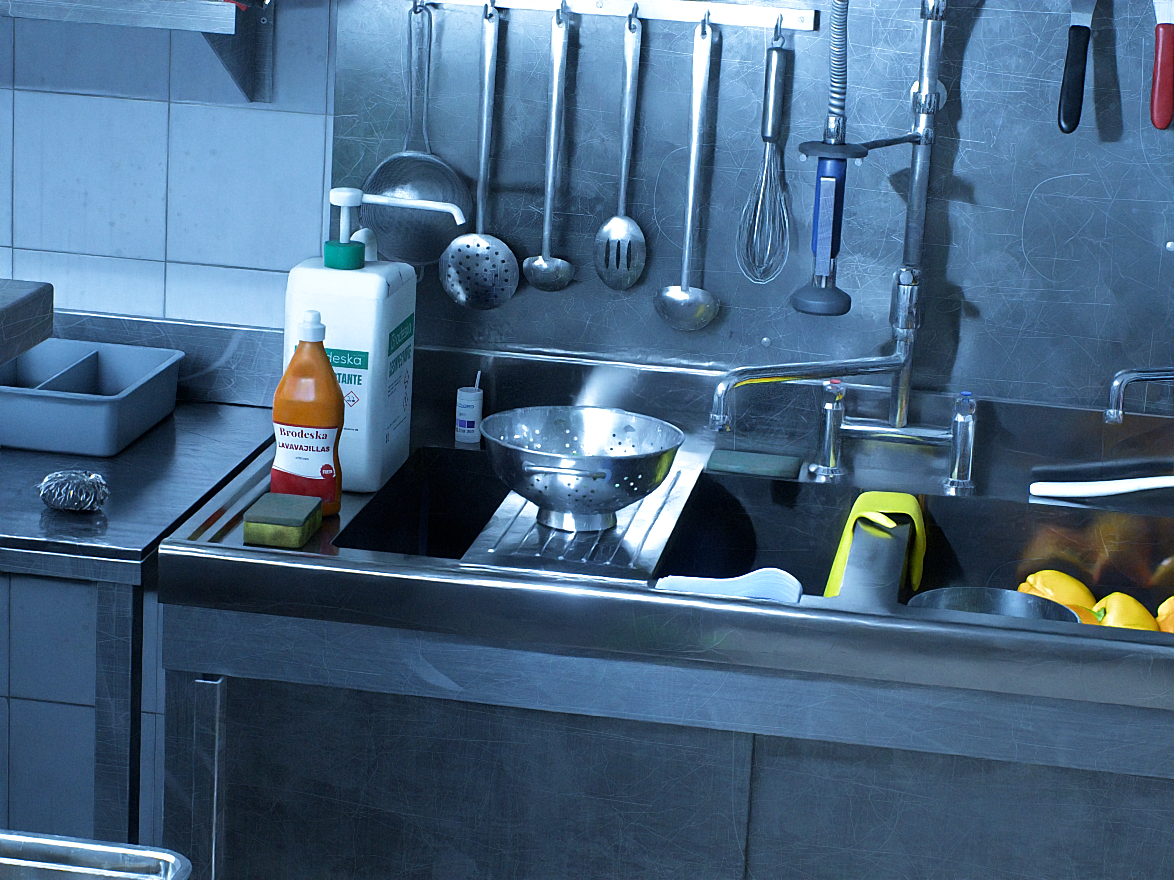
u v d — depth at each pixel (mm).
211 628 2920
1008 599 3115
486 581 2848
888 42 3337
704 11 3336
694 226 3426
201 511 3015
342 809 2957
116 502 3083
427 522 3448
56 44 3499
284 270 3522
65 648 3690
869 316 3418
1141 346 3375
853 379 3440
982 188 3360
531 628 2851
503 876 2946
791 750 2880
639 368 3449
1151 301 3360
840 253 3406
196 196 3517
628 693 2866
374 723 2928
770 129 3333
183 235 3532
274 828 2974
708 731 2873
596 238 3410
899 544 3121
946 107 3345
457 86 3431
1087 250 3358
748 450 3452
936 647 2789
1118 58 3299
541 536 3055
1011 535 3338
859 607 2886
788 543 3383
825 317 3427
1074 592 3271
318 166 3483
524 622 2850
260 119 3481
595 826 2917
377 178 3474
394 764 2936
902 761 2865
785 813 2898
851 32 3341
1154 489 3385
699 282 3441
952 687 2811
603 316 3470
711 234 3425
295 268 3159
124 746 2997
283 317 3536
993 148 3347
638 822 2909
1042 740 2809
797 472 3373
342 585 2872
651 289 3453
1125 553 3322
